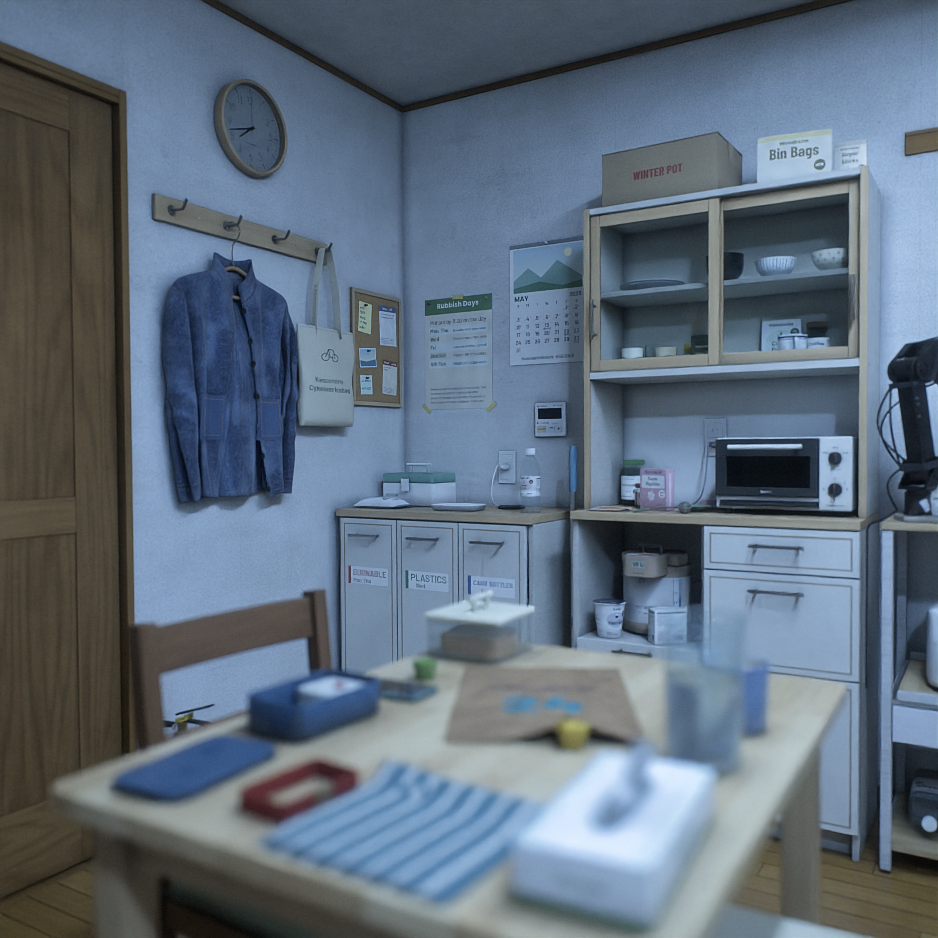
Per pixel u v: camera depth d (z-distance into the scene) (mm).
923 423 2167
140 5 2374
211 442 2553
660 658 2495
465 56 2976
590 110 3008
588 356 2699
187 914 1302
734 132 2759
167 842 861
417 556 2893
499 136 3194
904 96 2509
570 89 3045
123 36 2329
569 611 2919
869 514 2367
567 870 691
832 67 2606
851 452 2306
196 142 2543
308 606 1652
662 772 857
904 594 2508
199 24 2549
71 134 2219
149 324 2408
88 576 2271
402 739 1115
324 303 3032
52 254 2182
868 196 2287
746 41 2733
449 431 3338
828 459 2328
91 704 2282
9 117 2085
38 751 2162
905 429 2197
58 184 2194
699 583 2835
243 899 879
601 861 678
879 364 2535
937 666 2159
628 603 2684
